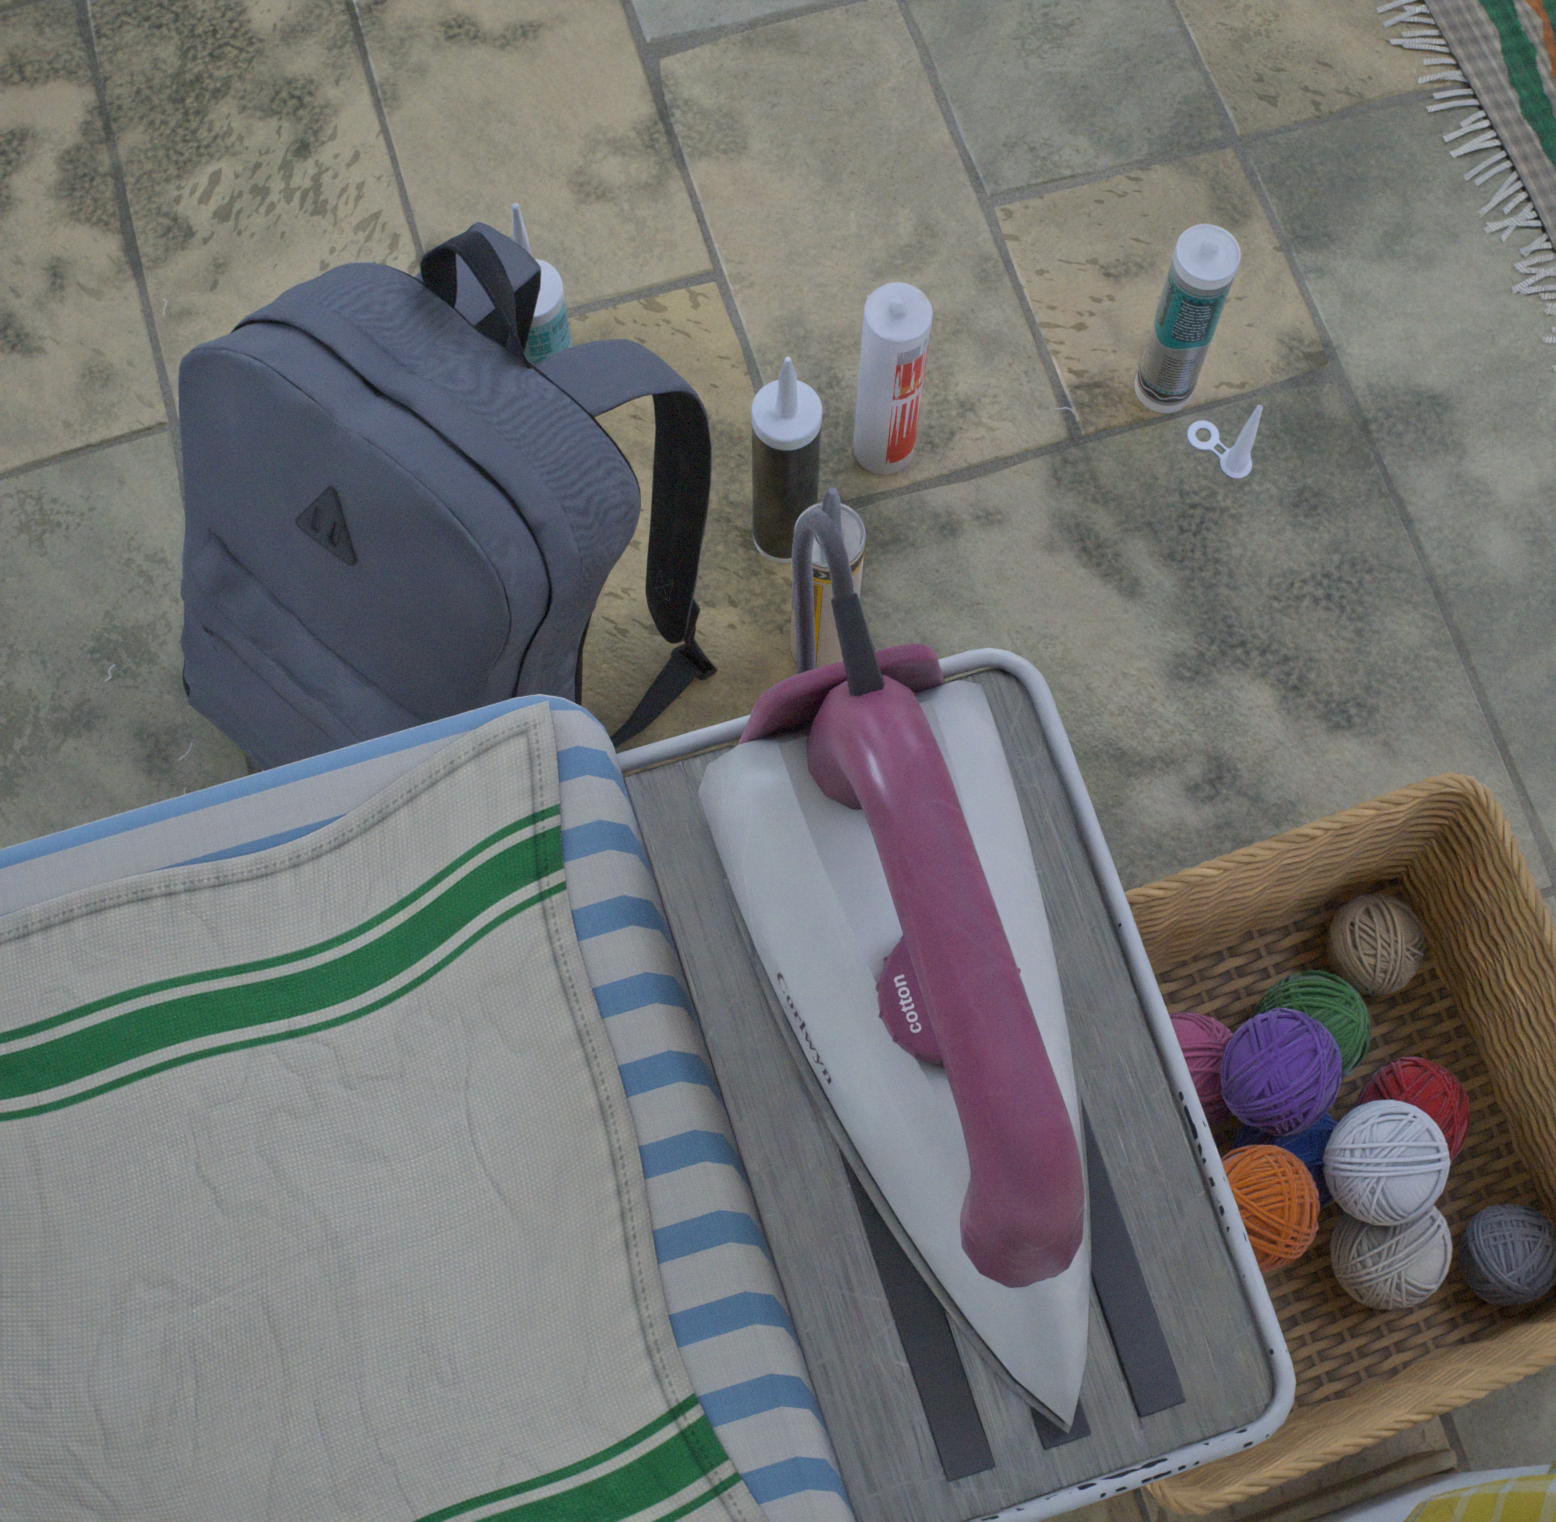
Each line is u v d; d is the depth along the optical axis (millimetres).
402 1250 800
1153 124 1982
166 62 1983
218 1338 787
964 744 809
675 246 1931
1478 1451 1633
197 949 833
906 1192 787
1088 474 1873
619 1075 822
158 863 843
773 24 2007
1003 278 1929
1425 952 1744
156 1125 812
